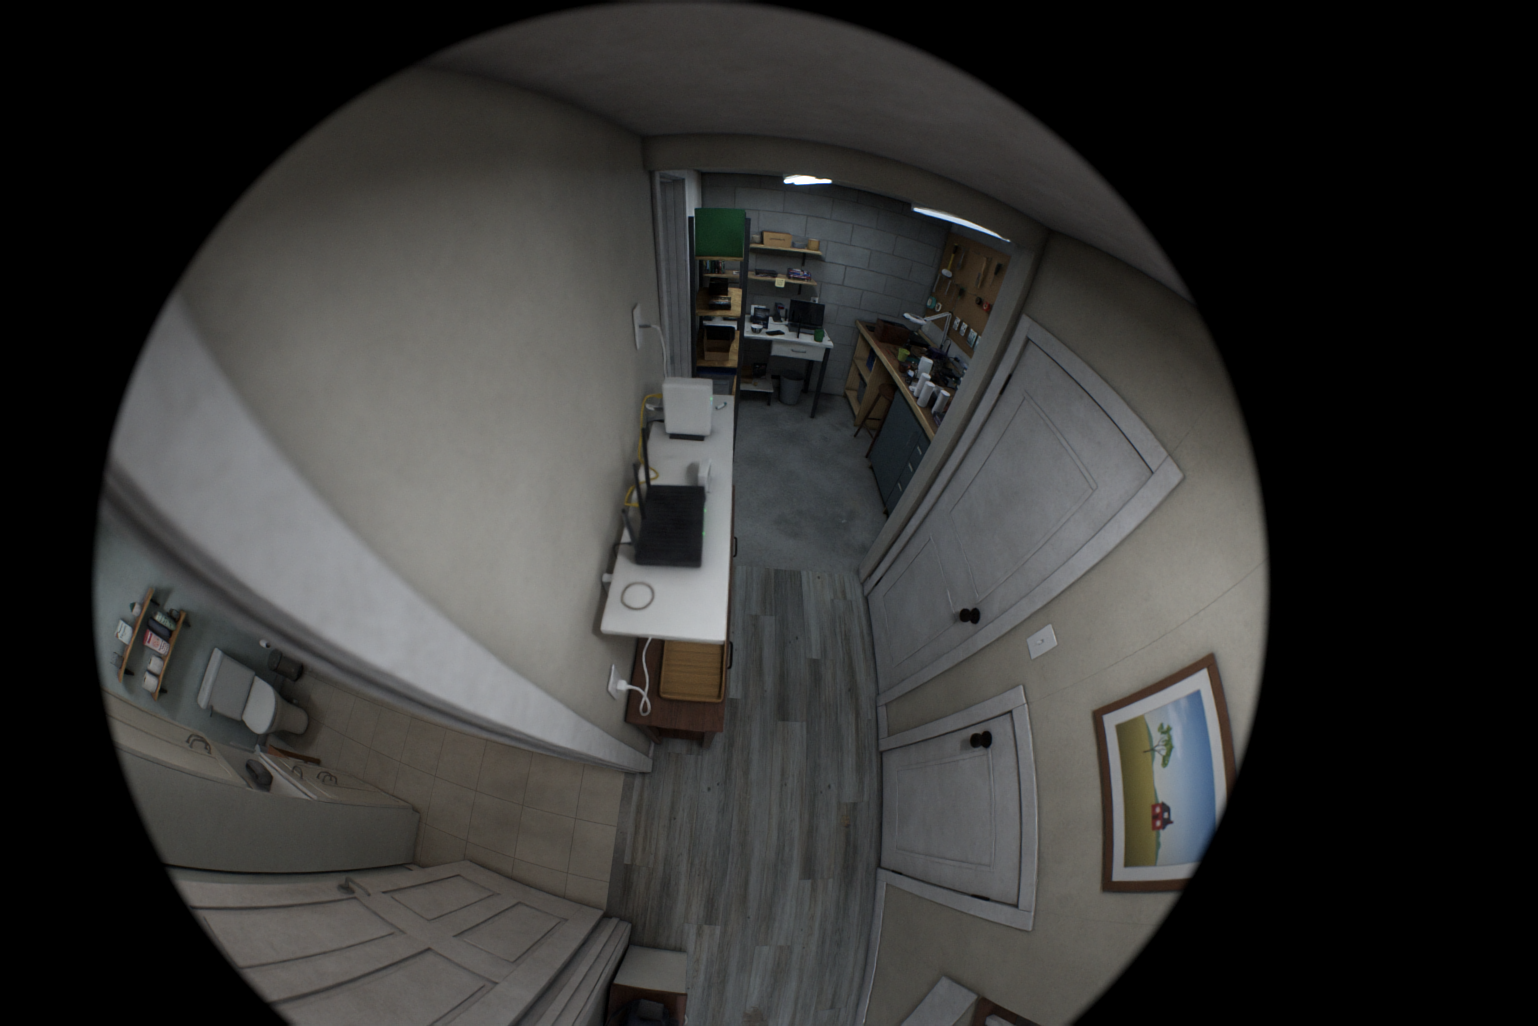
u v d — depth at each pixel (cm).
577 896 138.2
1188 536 27.2
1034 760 68.0
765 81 16.6
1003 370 83.8
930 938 79.8
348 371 15.1
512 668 42.5
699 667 116.9
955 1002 48.4
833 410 328.9
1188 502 26.3
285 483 11.7
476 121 12.8
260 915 26.5
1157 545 36.2
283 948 23.4
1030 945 38.8
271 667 170.6
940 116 13.2
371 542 20.3
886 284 230.3
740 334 192.5
